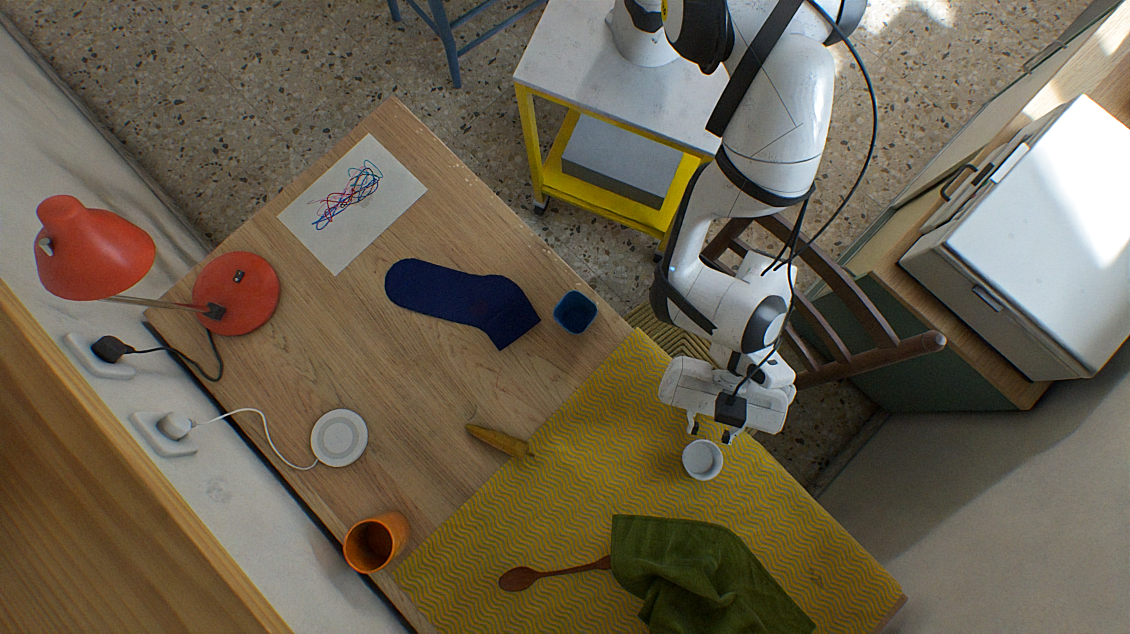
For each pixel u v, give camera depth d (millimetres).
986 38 2018
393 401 1068
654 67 1161
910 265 1193
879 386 1627
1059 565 855
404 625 1011
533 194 1926
